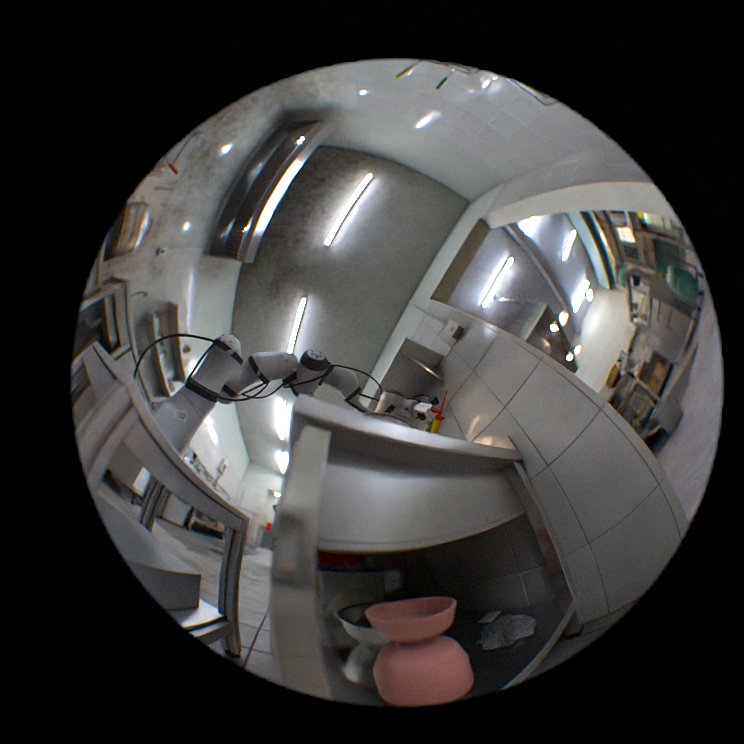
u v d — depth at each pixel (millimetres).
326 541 113
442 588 301
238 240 806
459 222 1492
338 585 316
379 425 234
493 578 213
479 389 637
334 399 2964
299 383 556
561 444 279
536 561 161
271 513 4959
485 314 2858
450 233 1663
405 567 505
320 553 678
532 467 330
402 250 1792
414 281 2049
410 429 259
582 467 202
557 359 2556
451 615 63
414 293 2130
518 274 2393
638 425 492
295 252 1578
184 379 961
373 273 1935
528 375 445
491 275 2428
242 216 685
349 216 1430
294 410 181
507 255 2185
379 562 675
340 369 691
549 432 324
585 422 235
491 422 530
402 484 221
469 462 298
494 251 2159
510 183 588
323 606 206
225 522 147
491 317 2898
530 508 243
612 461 134
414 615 90
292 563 63
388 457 248
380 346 2529
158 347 456
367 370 2725
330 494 162
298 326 2157
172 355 768
